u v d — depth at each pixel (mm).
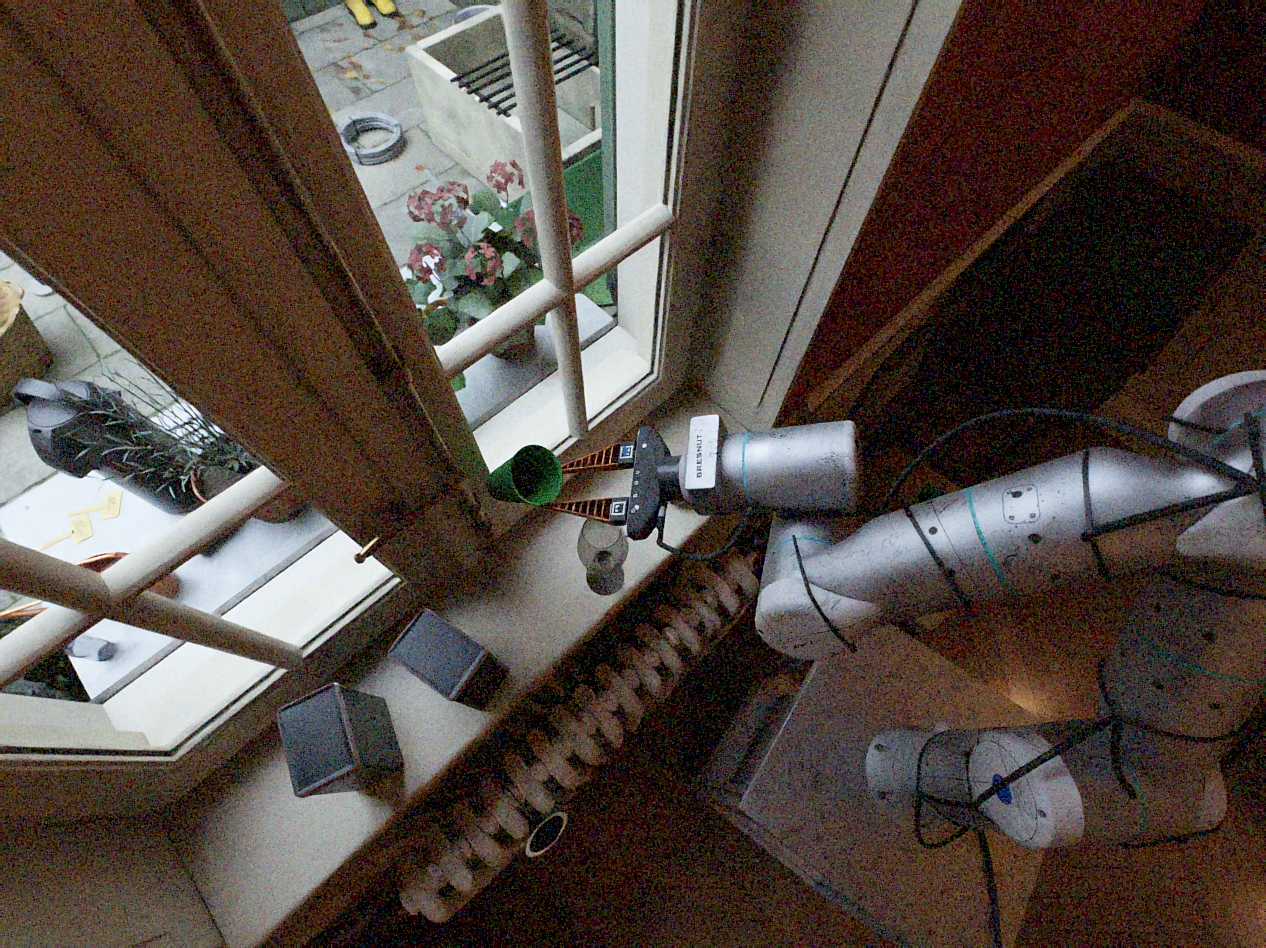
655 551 1067
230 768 902
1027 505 469
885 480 1658
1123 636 569
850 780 955
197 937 773
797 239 778
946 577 502
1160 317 1352
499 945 1545
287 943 1108
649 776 1728
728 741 1636
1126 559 439
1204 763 546
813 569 583
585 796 1703
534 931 1559
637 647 1317
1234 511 390
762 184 769
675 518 1097
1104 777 580
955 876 897
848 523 668
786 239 792
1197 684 509
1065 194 1900
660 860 1634
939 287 1317
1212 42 1465
